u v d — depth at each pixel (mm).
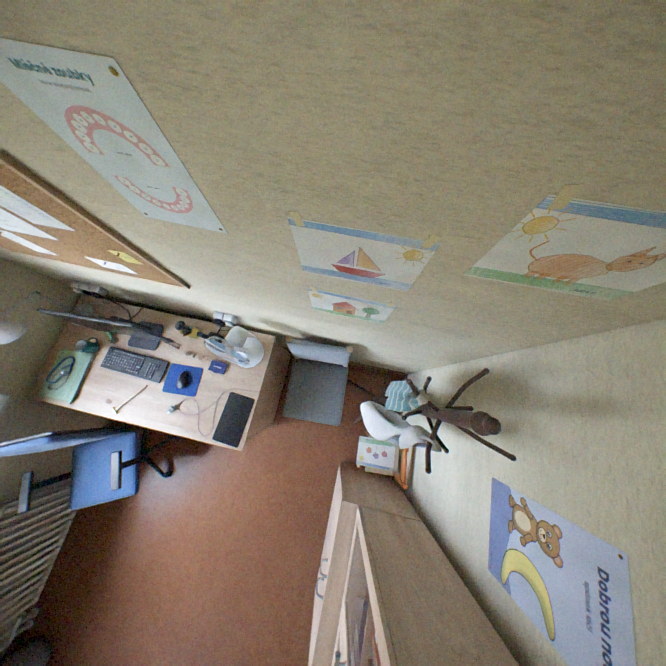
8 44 264
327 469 2036
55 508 1651
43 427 1639
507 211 329
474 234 383
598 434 566
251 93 259
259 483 2010
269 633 1748
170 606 1793
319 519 1938
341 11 189
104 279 1242
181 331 1517
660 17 161
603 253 362
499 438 882
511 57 192
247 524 1932
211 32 218
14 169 461
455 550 997
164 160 375
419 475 1497
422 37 193
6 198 589
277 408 2172
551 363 731
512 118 230
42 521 1589
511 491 777
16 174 483
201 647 1729
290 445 2088
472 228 372
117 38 238
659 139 221
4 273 1308
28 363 1489
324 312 956
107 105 307
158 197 469
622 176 257
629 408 517
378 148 285
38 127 368
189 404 1471
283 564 1859
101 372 1527
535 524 672
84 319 1201
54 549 1722
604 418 560
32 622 1769
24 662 1600
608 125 219
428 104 234
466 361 1226
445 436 1278
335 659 1068
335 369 1787
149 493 1995
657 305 454
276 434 2113
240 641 1737
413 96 230
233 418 1444
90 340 1585
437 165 289
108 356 1534
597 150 240
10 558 1544
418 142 269
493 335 791
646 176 252
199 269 802
